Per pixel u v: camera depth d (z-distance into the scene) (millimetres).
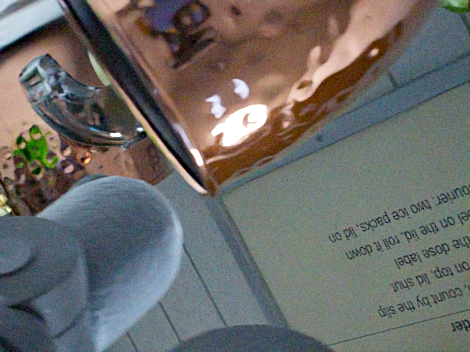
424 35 656
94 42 319
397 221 719
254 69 246
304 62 251
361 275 760
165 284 182
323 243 772
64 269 159
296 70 251
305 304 810
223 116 251
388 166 705
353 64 261
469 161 662
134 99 321
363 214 736
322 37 250
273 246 807
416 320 743
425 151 680
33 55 545
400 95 668
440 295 720
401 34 268
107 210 174
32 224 170
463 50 643
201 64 243
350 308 780
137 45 240
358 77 267
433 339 740
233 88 247
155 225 178
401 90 666
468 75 631
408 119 679
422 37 658
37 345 151
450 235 695
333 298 788
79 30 316
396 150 695
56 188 542
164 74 242
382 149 702
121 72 322
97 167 542
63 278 157
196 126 249
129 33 239
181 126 246
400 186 705
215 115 250
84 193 178
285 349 116
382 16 258
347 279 771
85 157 540
